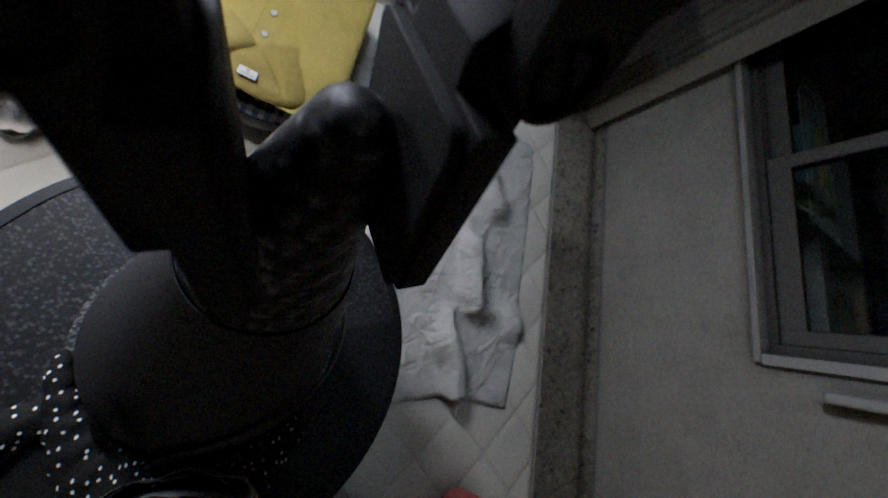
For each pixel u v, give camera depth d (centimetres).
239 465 30.0
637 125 185.4
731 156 143.8
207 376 11.8
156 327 10.5
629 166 183.5
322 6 54.4
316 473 34.0
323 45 53.8
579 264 185.2
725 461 122.4
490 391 74.5
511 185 85.6
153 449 24.6
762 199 136.6
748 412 120.4
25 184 42.4
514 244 83.7
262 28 49.3
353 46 56.8
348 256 7.7
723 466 122.6
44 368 26.3
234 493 26.2
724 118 149.6
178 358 11.1
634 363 157.0
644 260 164.5
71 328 27.6
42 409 24.8
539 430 155.9
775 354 122.7
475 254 72.1
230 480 25.0
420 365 66.6
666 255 156.5
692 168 155.9
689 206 153.1
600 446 161.1
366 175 5.2
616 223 182.0
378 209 6.4
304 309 8.8
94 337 17.7
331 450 35.4
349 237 6.8
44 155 43.6
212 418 16.9
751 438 118.2
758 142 142.3
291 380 15.9
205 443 22.9
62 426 24.9
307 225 5.9
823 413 105.8
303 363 14.3
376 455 60.6
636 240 170.3
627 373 158.6
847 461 99.8
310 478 33.6
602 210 190.2
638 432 148.7
